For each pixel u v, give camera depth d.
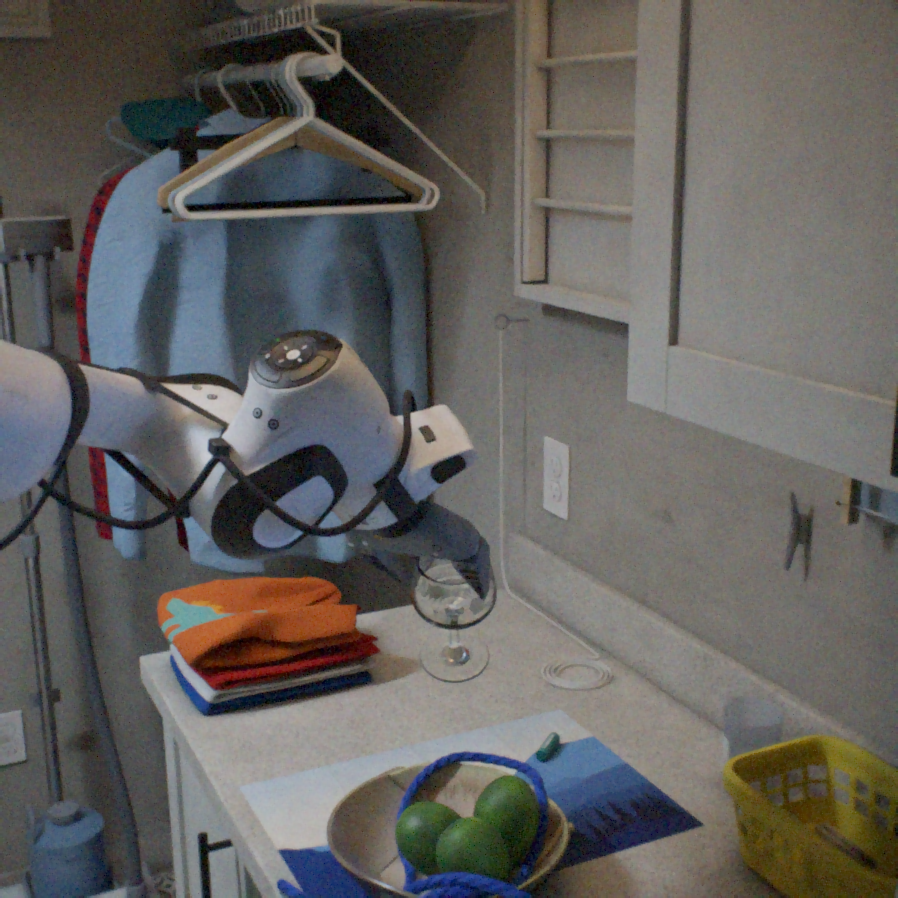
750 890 1.190
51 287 2.400
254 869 1.262
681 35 0.936
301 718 1.542
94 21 2.324
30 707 2.574
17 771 2.593
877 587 1.268
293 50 2.500
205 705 1.548
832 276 0.831
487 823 1.125
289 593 1.685
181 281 1.968
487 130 1.906
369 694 1.605
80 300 2.123
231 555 0.945
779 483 1.386
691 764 1.424
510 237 1.881
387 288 2.168
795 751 1.269
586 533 1.782
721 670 1.487
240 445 0.919
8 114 2.295
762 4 0.861
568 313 1.754
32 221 2.196
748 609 1.464
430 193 1.940
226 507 0.912
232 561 2.074
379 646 1.752
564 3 1.643
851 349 0.823
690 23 0.934
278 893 1.193
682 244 0.976
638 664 1.654
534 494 1.910
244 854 1.294
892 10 0.757
